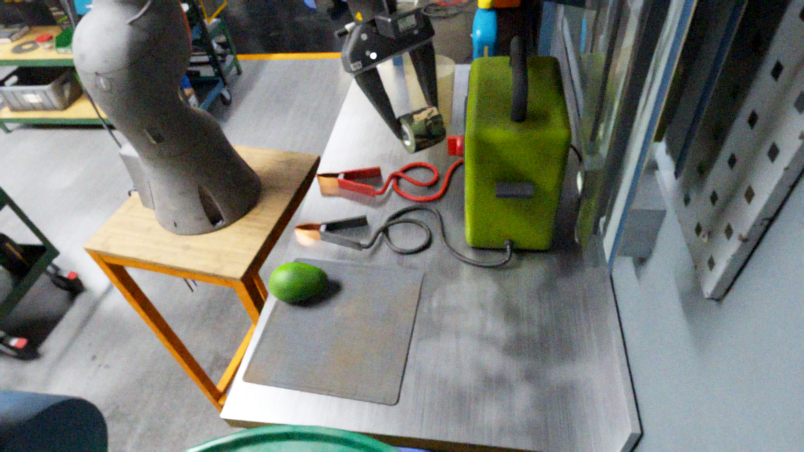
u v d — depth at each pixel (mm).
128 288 1168
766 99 336
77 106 3068
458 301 855
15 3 3015
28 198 2654
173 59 863
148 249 1042
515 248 914
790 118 309
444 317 835
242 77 3391
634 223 564
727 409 402
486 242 910
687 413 476
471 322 824
